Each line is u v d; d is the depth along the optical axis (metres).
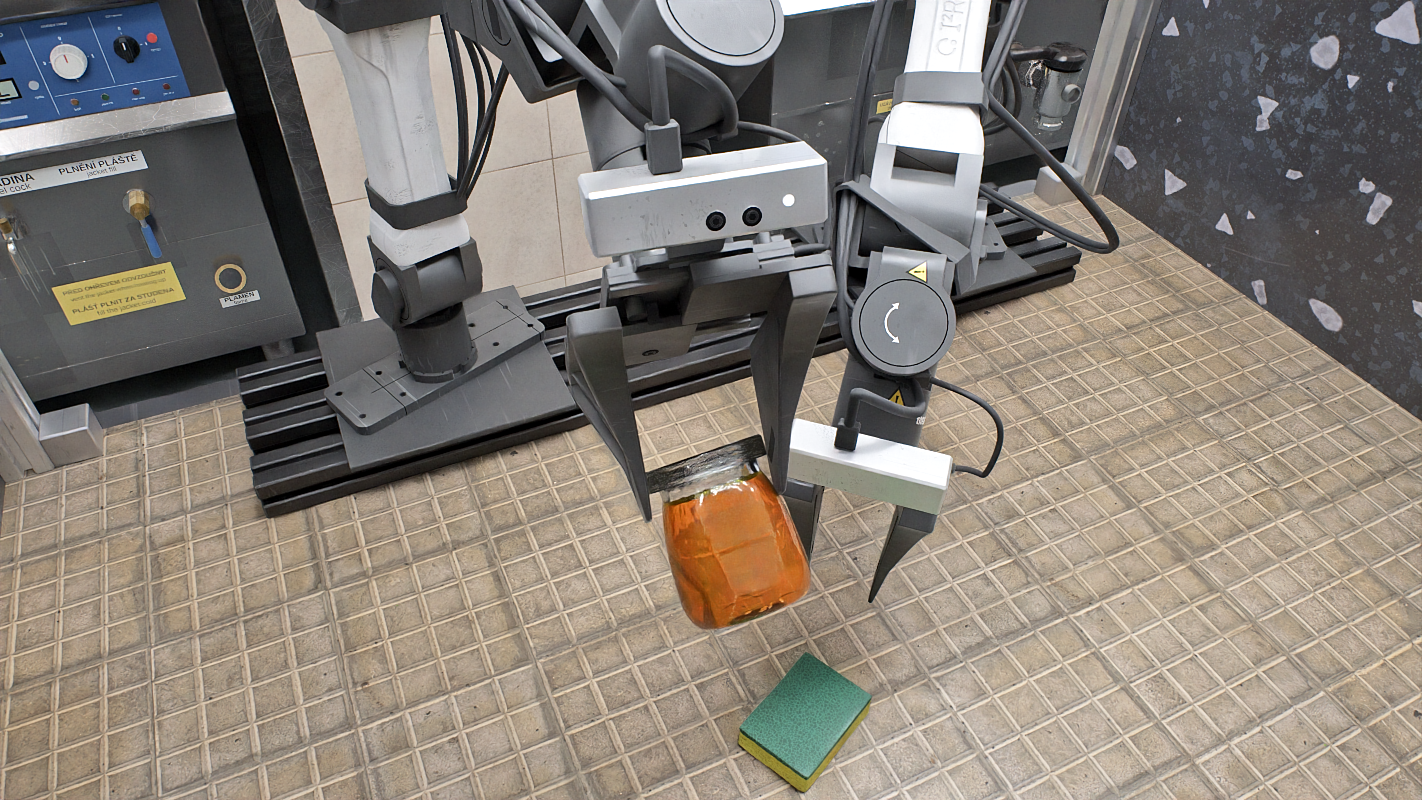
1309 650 0.746
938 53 0.624
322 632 0.748
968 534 0.828
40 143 1.578
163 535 0.816
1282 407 0.950
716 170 0.358
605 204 0.349
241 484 0.860
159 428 0.910
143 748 0.676
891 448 0.543
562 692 0.713
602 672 0.726
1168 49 1.089
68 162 1.634
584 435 0.910
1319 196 0.972
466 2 0.489
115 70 1.579
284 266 1.934
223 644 0.739
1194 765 0.676
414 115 0.704
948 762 0.677
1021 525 0.836
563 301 1.006
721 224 0.363
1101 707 0.709
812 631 0.755
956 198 0.602
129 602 0.766
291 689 0.712
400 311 0.808
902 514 0.585
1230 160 1.055
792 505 0.624
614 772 0.669
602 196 0.347
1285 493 0.866
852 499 0.856
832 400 0.950
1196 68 1.062
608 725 0.695
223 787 0.657
